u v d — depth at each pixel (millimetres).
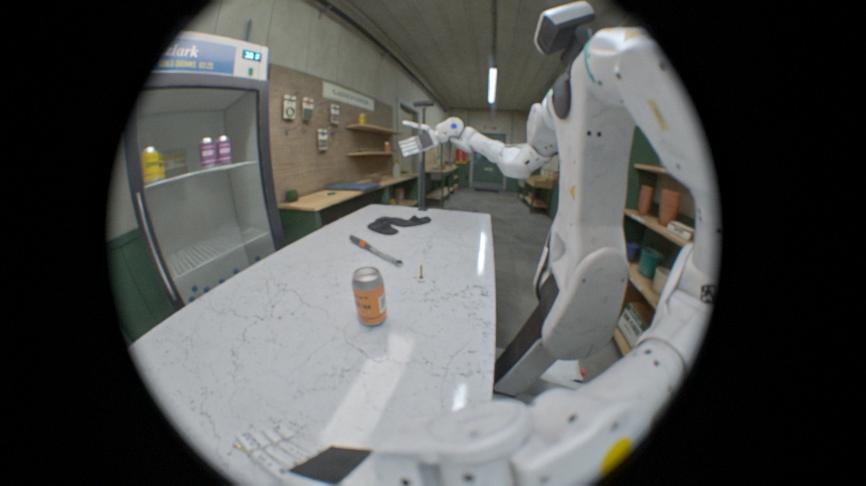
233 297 447
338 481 81
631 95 99
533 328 422
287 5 764
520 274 2010
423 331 402
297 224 1235
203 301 401
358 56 1729
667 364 68
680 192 685
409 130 3715
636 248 1021
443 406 247
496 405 125
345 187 1612
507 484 59
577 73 179
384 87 2381
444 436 96
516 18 1416
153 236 300
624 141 193
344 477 87
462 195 6052
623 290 228
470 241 839
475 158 7185
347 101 1736
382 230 935
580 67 166
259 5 588
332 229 980
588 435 56
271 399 223
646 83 72
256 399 213
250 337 335
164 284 333
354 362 324
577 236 275
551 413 102
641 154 945
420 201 4570
